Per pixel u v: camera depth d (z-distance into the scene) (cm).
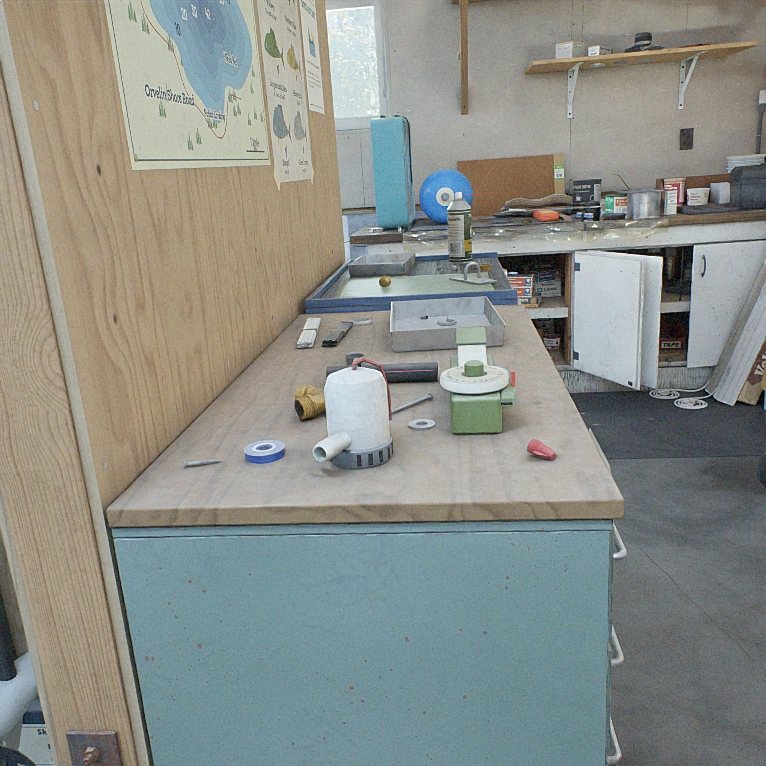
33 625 70.0
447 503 62.8
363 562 65.6
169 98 85.1
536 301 379.8
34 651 71.3
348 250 453.4
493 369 80.9
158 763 74.2
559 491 63.3
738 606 197.7
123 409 70.9
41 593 68.8
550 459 69.4
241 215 112.9
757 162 395.6
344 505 63.7
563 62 378.5
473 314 137.7
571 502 61.7
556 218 362.7
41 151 58.6
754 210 351.8
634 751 152.5
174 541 66.7
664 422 331.7
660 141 422.7
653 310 329.8
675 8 402.9
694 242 354.8
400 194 377.9
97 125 68.0
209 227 97.9
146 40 79.4
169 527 66.3
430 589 65.8
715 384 356.9
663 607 199.1
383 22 421.7
